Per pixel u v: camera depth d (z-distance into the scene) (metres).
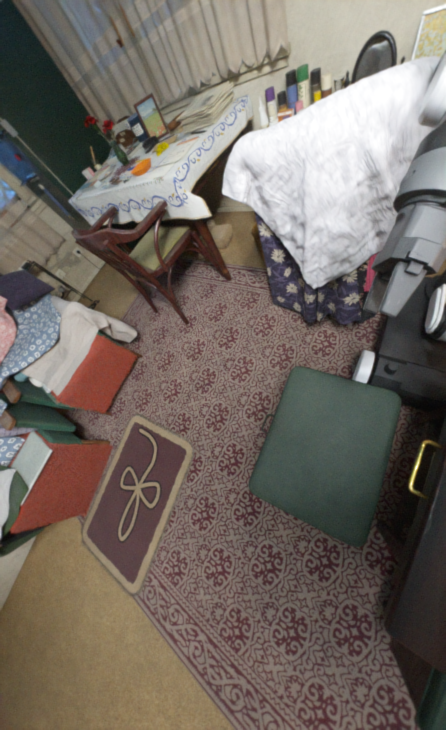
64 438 1.103
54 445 1.016
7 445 1.012
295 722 0.610
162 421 1.290
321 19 0.728
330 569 0.757
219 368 1.292
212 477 1.060
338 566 0.752
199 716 0.698
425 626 0.279
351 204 0.525
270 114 1.052
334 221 0.571
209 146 0.908
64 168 1.413
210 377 1.290
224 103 0.954
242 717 0.657
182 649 0.803
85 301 2.248
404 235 0.210
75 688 0.871
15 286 1.118
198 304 1.563
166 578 0.939
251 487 0.614
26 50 1.044
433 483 0.357
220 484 1.033
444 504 0.328
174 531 1.016
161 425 1.282
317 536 0.816
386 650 0.613
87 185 1.245
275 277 1.018
